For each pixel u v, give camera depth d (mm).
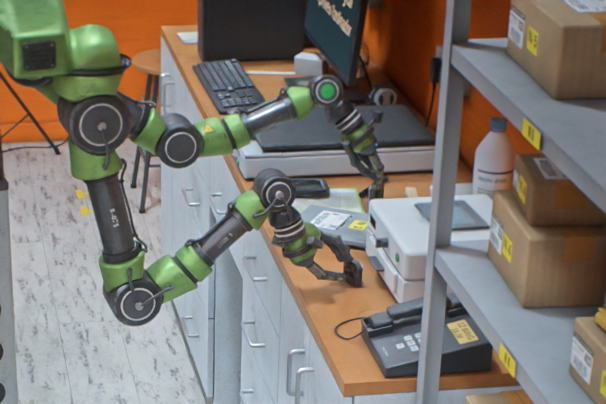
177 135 3518
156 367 5059
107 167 3034
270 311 3656
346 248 3334
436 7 4247
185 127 3518
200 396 4890
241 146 3589
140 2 6743
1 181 3148
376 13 4836
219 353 4635
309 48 4962
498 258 2737
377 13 4825
